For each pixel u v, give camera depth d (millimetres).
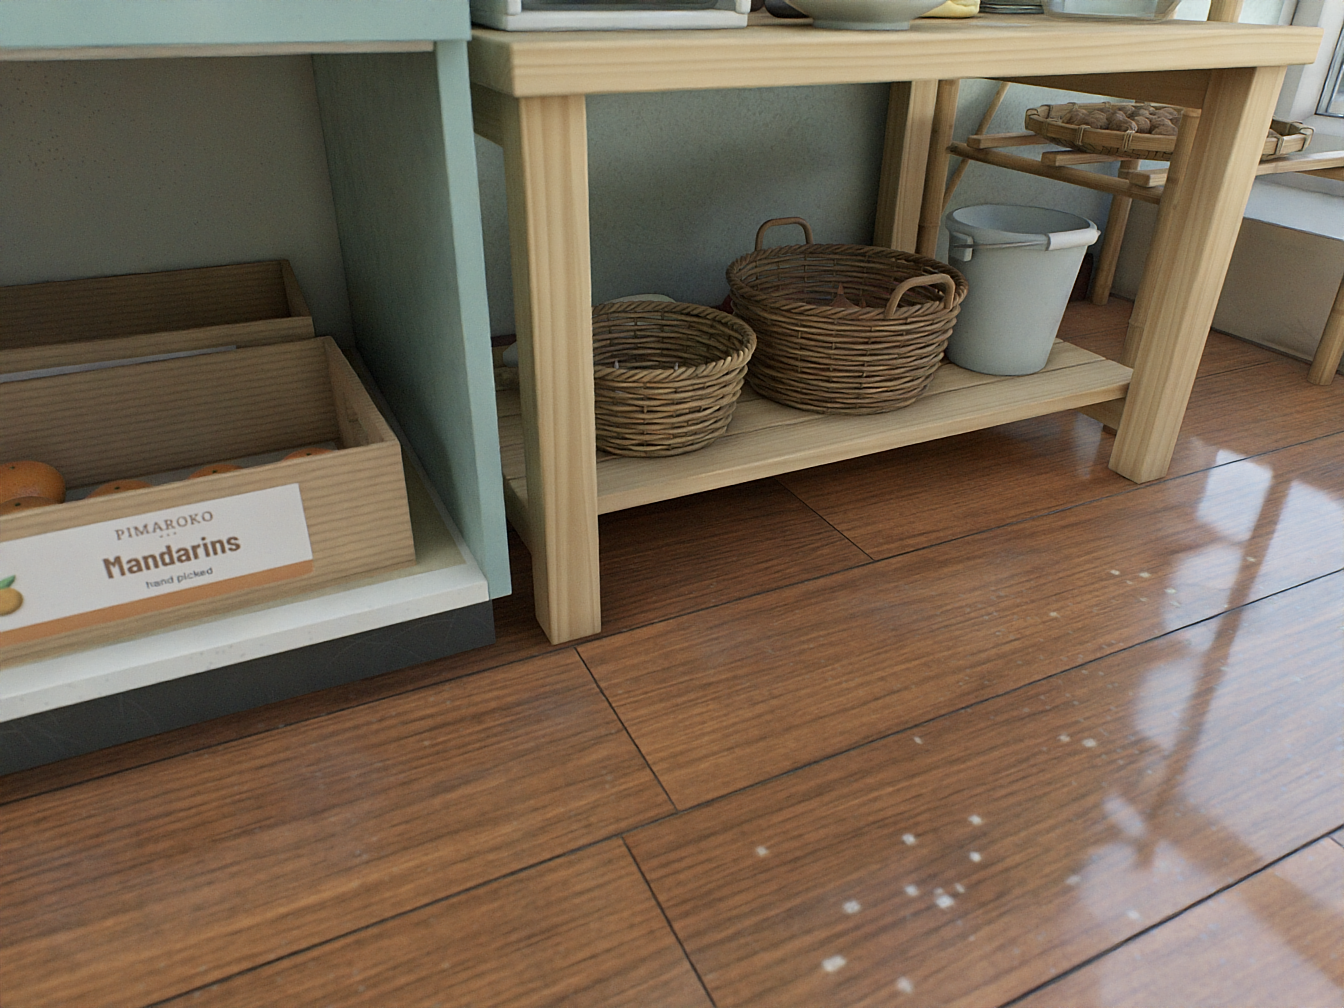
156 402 822
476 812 647
